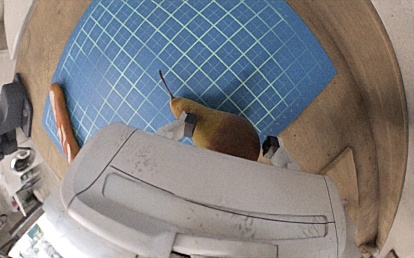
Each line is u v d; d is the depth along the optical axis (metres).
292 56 0.166
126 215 0.054
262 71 0.174
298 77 0.173
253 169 0.095
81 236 2.029
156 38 0.167
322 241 0.058
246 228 0.066
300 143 0.201
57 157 0.238
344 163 0.195
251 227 0.067
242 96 0.184
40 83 0.189
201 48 0.170
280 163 0.129
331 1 0.104
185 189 0.075
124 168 0.075
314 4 0.132
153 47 0.171
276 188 0.086
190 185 0.078
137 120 0.198
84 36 0.164
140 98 0.190
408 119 0.094
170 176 0.079
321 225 0.069
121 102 0.192
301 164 0.211
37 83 0.189
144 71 0.180
